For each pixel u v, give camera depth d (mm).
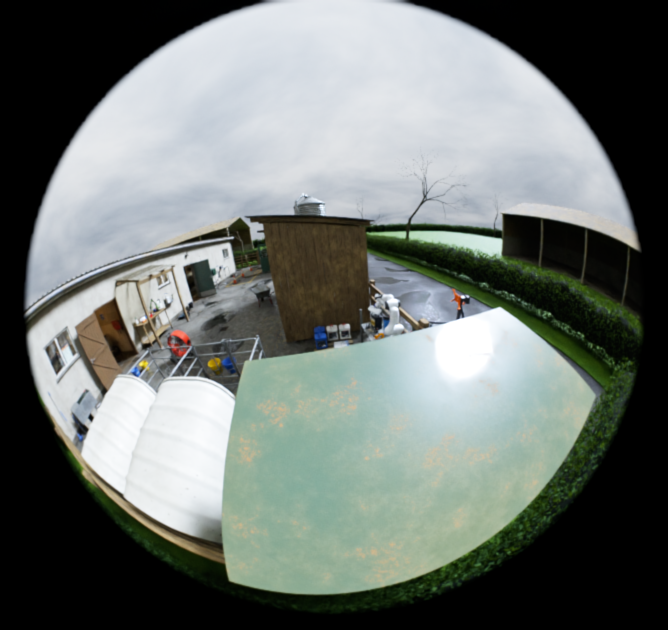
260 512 234
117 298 3279
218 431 1224
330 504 269
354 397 554
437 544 116
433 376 579
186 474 682
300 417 501
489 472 238
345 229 3613
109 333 3665
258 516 223
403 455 364
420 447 373
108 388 2109
